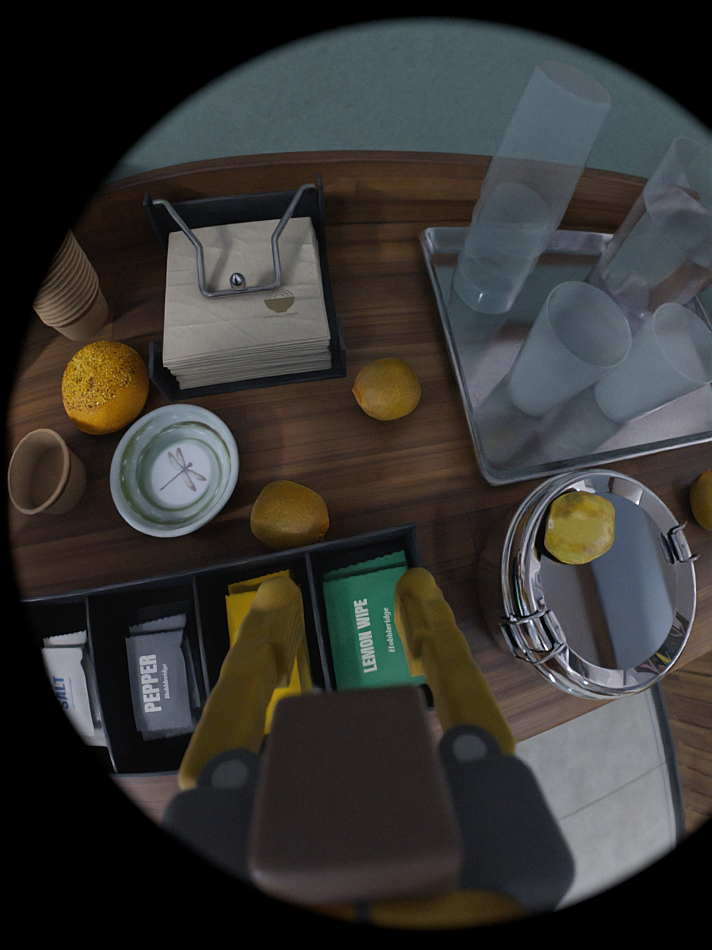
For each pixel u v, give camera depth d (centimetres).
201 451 27.9
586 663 21.7
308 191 30.5
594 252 44.1
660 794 114.2
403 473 31.6
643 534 24.9
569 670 20.9
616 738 117.3
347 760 6.0
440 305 34.9
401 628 17.2
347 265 36.3
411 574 17.5
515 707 28.2
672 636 23.1
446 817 5.2
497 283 39.3
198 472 27.5
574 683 21.0
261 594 15.9
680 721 109.4
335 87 26.4
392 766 6.0
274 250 28.3
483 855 6.2
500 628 23.7
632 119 33.1
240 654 13.0
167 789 21.8
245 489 28.7
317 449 30.7
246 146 28.9
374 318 35.2
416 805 5.3
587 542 23.2
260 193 29.5
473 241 39.7
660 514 25.3
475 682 12.5
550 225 44.0
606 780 112.8
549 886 5.7
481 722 11.0
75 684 19.5
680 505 36.4
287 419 30.8
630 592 23.5
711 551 35.7
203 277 27.0
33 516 24.5
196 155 28.0
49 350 28.0
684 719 107.8
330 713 6.9
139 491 26.0
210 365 27.8
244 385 30.5
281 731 6.4
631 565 24.1
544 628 21.3
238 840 6.0
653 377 40.2
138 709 20.3
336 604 24.4
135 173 27.0
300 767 5.8
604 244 44.0
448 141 33.3
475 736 10.2
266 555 22.0
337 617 24.2
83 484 25.8
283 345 28.0
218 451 28.0
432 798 5.5
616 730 118.1
